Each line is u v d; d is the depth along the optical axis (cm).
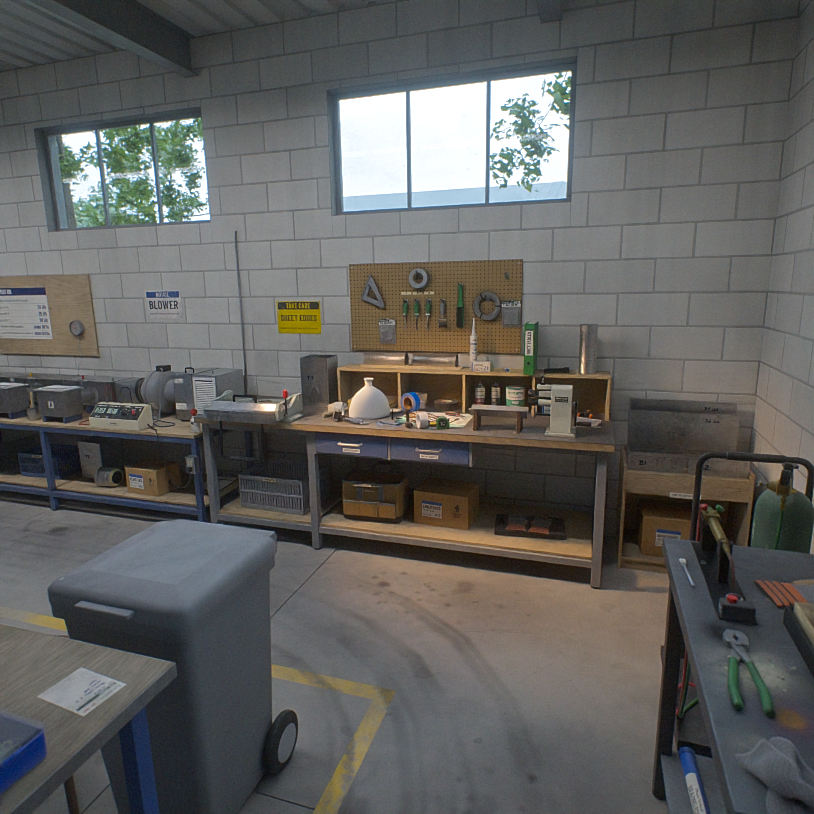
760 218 317.3
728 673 112.5
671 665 176.7
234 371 425.6
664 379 349.3
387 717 224.4
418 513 360.6
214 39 394.7
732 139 313.7
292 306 417.0
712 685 110.6
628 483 325.4
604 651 262.1
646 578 325.6
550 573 333.0
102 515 429.5
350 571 339.2
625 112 327.1
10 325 505.0
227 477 454.3
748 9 300.1
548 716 223.5
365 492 363.6
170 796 168.9
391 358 383.3
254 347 434.7
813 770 91.2
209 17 370.3
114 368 480.9
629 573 331.4
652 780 190.8
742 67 305.9
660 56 316.4
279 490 380.3
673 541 171.7
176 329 453.3
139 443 489.0
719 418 333.1
